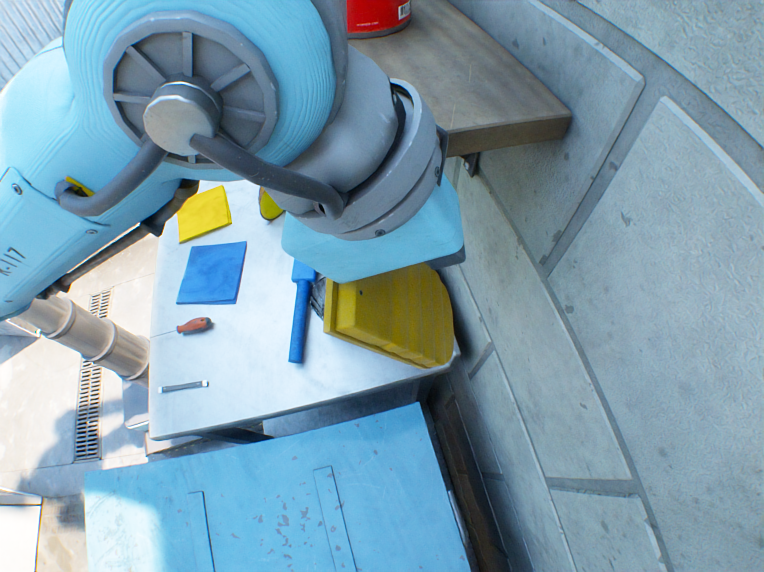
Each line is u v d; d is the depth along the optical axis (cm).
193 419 57.6
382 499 46.9
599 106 17.8
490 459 63.4
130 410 120.1
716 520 14.2
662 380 18.1
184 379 61.4
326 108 7.9
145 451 125.0
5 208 8.6
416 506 46.2
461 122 19.6
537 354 35.3
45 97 6.9
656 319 17.9
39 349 160.7
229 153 6.8
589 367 26.5
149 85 6.1
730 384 13.3
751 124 9.9
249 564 42.5
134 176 7.3
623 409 22.4
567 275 26.6
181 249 76.9
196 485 48.3
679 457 17.2
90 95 6.2
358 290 20.5
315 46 6.4
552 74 20.8
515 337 40.1
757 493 11.6
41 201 8.7
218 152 6.7
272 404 58.7
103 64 5.3
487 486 70.6
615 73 15.7
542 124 20.2
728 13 8.9
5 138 7.5
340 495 47.4
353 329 19.9
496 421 54.2
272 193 10.3
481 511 82.5
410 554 42.8
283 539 44.4
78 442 136.3
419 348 26.0
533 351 36.1
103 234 11.7
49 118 6.9
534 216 29.1
